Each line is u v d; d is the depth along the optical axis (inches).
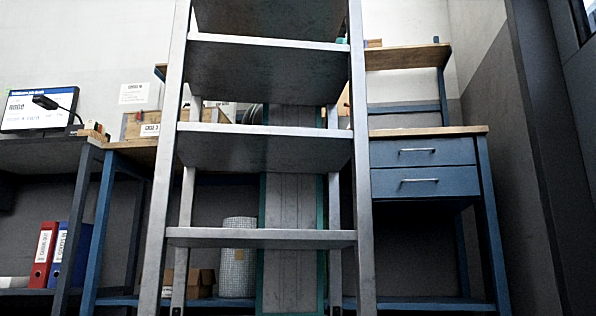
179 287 45.28
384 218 83.20
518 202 59.15
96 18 111.19
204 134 38.07
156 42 105.66
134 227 87.40
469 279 77.30
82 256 77.12
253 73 46.84
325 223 65.87
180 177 89.96
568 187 50.04
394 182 62.31
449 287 77.37
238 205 88.55
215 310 82.15
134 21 108.94
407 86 91.63
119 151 72.04
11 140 73.46
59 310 63.55
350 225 83.75
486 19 69.86
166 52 104.19
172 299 44.79
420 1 98.13
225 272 70.95
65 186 96.17
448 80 90.67
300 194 51.67
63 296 64.40
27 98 99.68
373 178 62.98
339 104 82.44
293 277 48.47
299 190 51.81
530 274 55.97
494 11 65.93
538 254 53.29
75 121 100.06
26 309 87.92
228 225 73.60
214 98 53.58
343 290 79.96
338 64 44.76
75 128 78.90
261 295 47.22
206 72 46.62
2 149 76.19
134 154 73.85
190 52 42.37
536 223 53.53
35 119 97.37
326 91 51.44
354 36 42.39
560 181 50.39
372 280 34.79
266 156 45.19
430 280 78.24
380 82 92.89
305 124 54.90
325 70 46.11
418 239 80.95
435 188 61.13
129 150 71.44
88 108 100.72
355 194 37.35
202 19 52.89
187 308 83.18
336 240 36.30
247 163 48.09
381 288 79.07
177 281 45.44
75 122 99.97
